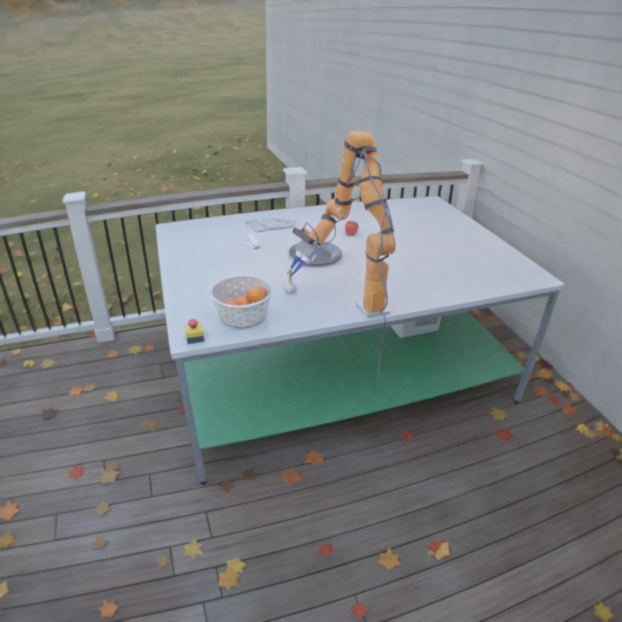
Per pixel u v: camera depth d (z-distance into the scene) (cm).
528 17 260.2
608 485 218.1
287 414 232.0
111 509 207.0
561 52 243.5
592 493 214.6
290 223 277.6
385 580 182.3
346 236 263.9
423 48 374.6
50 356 300.4
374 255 183.1
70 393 272.1
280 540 198.3
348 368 262.0
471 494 218.1
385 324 195.1
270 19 779.9
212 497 216.4
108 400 267.9
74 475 221.4
